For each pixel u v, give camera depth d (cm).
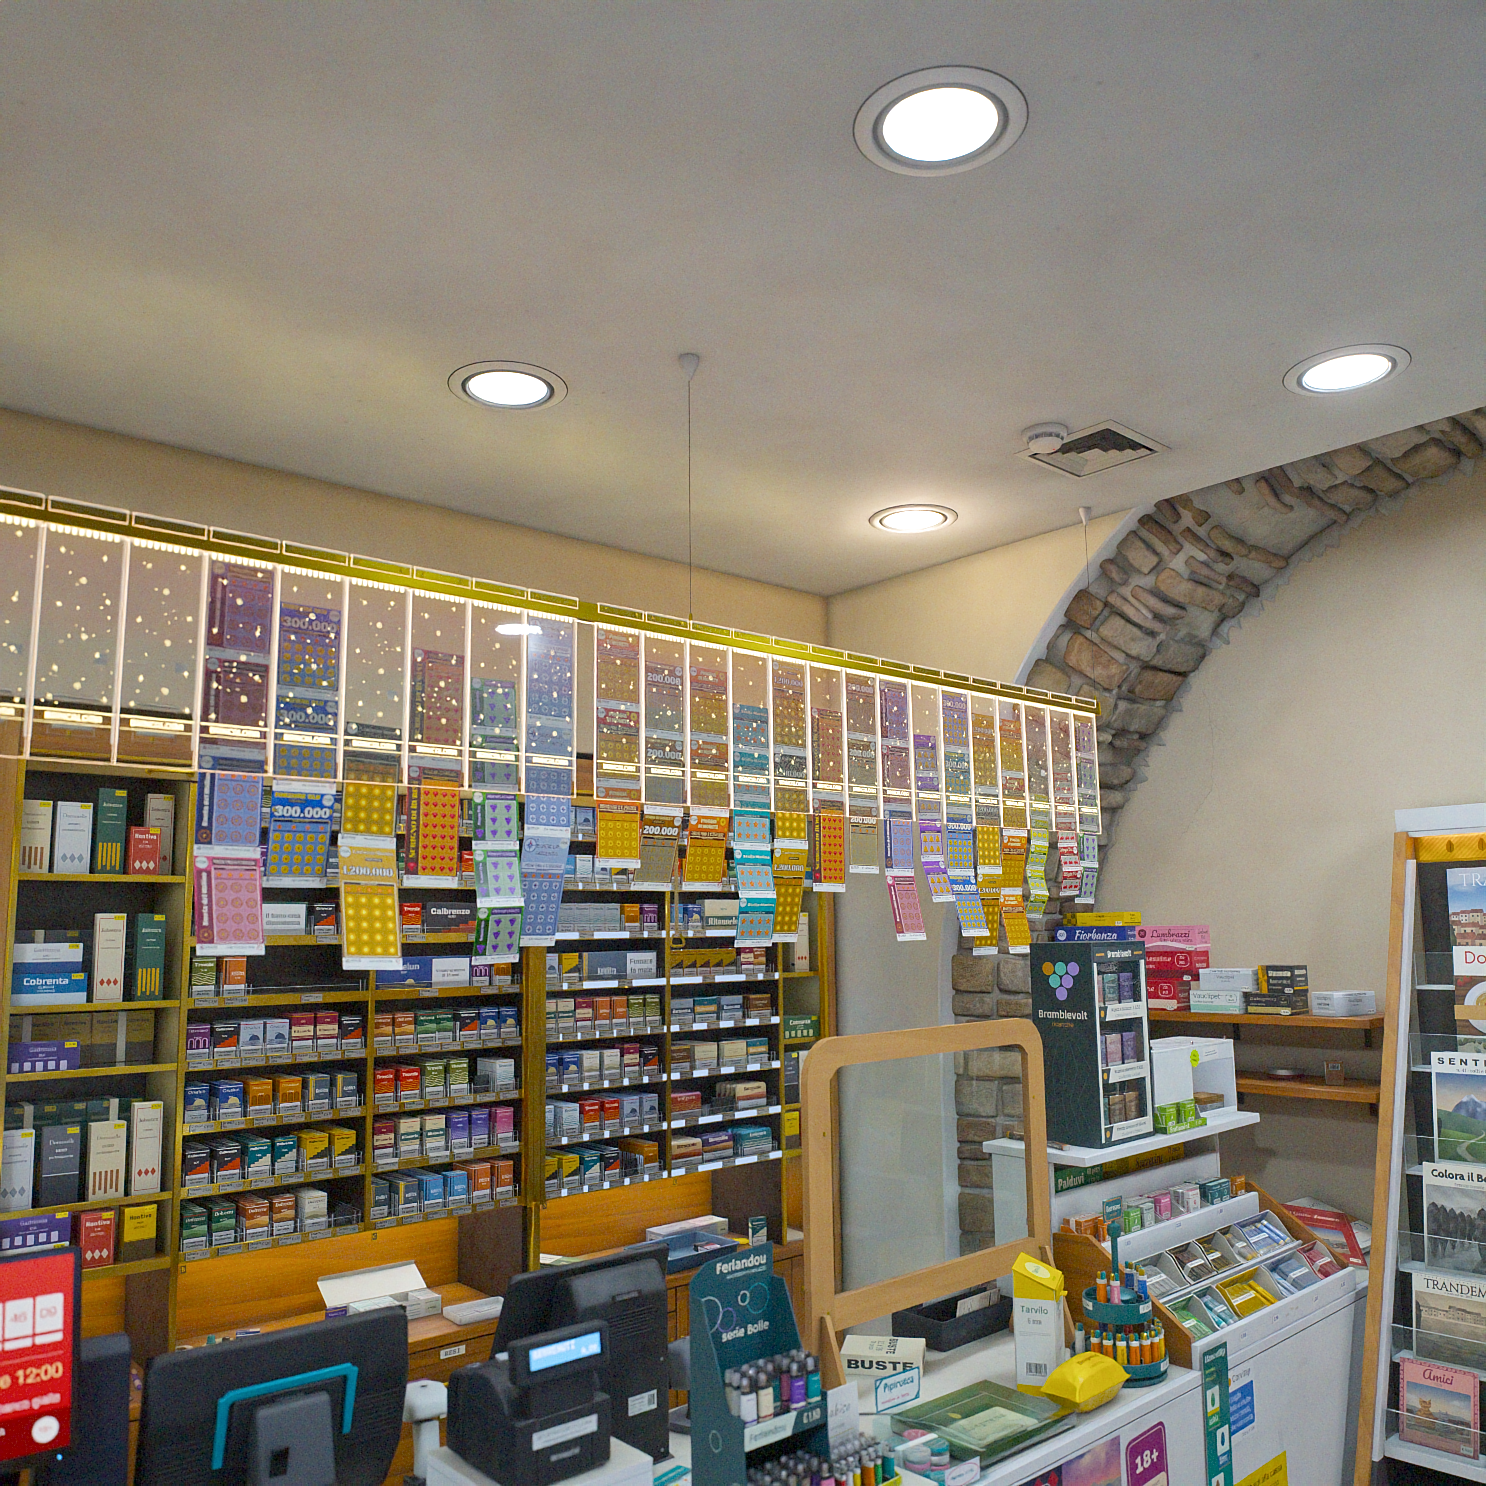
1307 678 362.4
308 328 238.6
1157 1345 234.7
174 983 287.3
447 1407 168.6
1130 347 251.9
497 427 288.3
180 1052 280.9
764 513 352.0
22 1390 140.8
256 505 307.5
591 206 199.8
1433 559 337.9
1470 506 331.5
